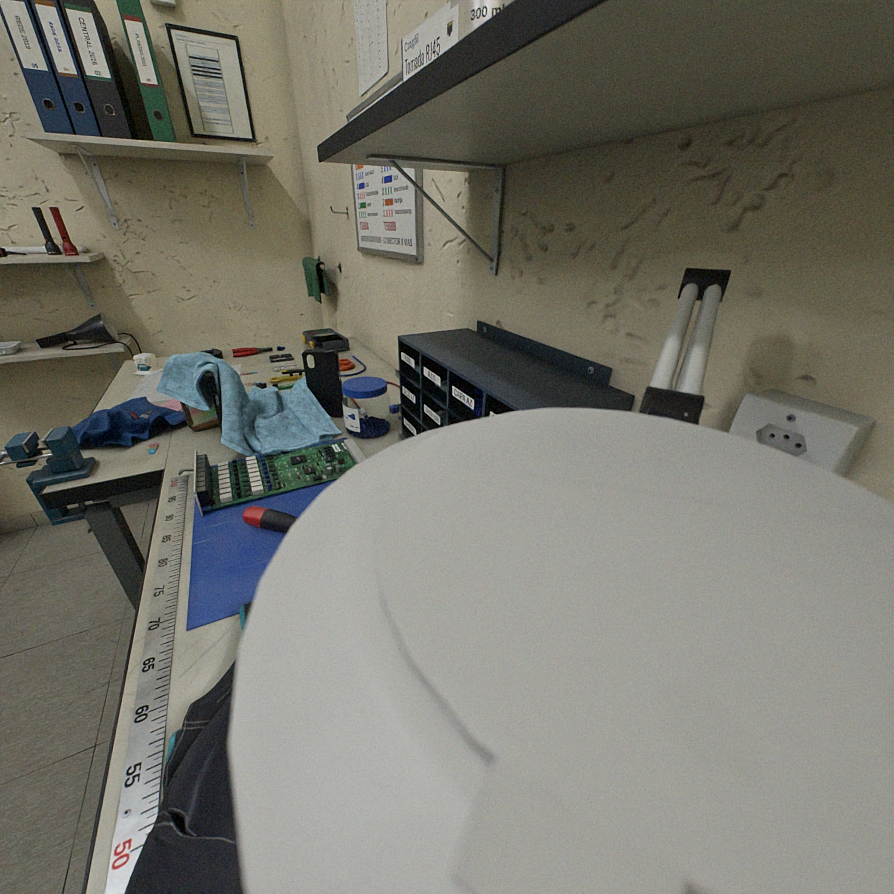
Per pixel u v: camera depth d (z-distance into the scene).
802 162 0.302
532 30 0.192
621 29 0.185
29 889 0.855
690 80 0.248
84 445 0.775
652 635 0.071
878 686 0.064
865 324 0.290
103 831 0.283
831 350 0.309
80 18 1.129
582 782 0.053
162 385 0.759
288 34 1.491
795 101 0.287
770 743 0.056
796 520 0.099
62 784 1.015
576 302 0.527
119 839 0.278
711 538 0.093
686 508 0.102
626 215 0.438
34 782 1.018
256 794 0.064
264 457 0.726
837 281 0.298
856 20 0.175
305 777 0.063
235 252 1.774
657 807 0.050
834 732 0.058
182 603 0.454
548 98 0.284
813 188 0.299
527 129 0.375
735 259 0.354
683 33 0.188
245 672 0.082
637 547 0.090
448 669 0.066
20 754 1.072
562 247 0.528
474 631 0.072
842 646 0.069
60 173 1.438
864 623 0.074
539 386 0.499
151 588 0.472
